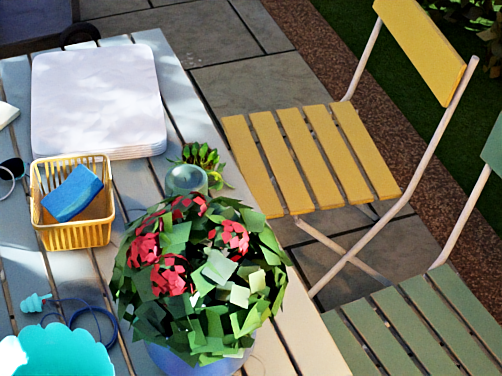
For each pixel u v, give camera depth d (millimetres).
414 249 2485
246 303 1060
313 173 2007
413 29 1897
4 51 3151
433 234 2543
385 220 1982
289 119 2151
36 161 1482
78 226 1381
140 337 1096
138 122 1645
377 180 1999
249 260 1115
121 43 1907
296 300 1386
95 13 3362
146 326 1076
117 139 1606
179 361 1151
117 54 1812
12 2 3187
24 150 1628
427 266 2438
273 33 3292
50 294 1341
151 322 1072
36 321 1329
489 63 3080
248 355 1209
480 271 2439
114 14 3362
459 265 2454
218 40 3240
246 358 1206
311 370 1286
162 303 1057
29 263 1417
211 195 1559
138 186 1567
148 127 1635
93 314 1330
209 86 3022
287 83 3053
